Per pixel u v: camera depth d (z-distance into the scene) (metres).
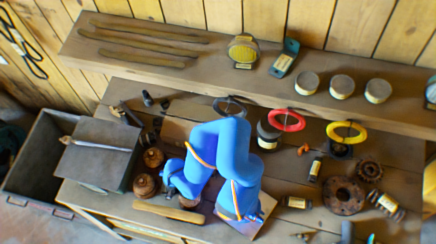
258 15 1.319
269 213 1.564
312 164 1.640
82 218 2.119
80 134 1.618
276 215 1.573
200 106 1.705
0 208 2.591
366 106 1.267
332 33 1.298
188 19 1.441
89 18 1.503
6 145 2.478
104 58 1.443
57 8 1.611
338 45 1.341
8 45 2.027
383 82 1.259
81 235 2.466
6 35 1.757
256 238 1.539
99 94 2.254
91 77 2.088
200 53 1.417
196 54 1.403
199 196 1.580
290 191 1.612
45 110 2.257
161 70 1.398
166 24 1.492
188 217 1.532
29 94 2.560
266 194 1.599
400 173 1.609
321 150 1.682
